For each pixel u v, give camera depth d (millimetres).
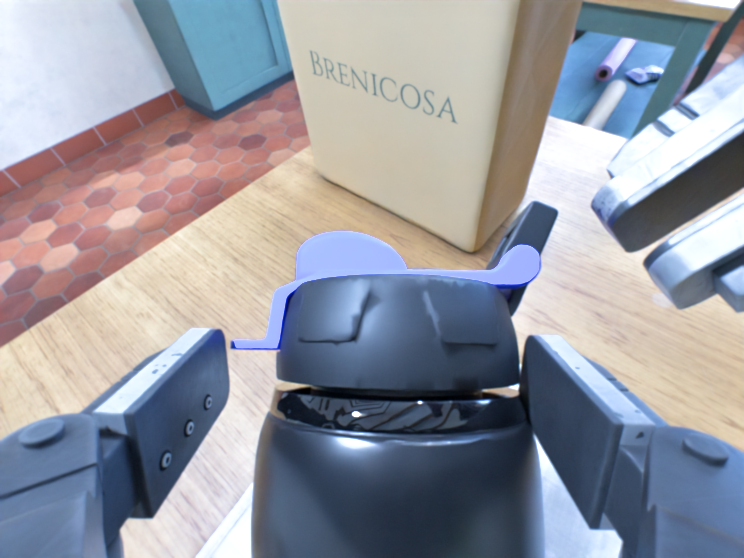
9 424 277
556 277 318
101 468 54
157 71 2334
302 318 86
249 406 271
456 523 68
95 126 2231
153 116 2439
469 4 204
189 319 322
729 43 2464
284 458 78
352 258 102
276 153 2111
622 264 320
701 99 67
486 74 221
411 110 277
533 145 312
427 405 74
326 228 377
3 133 1949
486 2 197
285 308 97
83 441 53
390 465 69
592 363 87
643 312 291
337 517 69
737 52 2383
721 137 60
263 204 408
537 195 381
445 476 69
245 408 270
